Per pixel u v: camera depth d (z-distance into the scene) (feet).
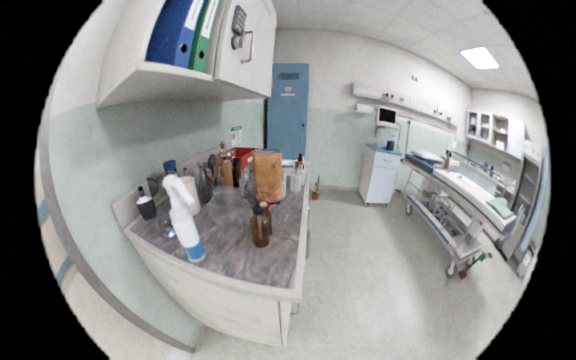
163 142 1.658
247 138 4.917
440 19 1.455
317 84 7.022
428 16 1.768
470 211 2.268
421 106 6.296
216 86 1.399
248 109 4.666
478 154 5.482
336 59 6.403
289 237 1.265
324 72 6.749
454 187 3.270
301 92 5.760
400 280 3.265
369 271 3.833
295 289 0.813
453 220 4.179
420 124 6.907
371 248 4.738
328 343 1.938
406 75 6.042
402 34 4.029
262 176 1.313
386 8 2.632
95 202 0.595
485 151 4.680
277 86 5.751
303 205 1.753
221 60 1.087
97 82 0.355
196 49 0.833
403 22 3.057
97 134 0.577
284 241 1.218
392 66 6.022
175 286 1.103
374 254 4.459
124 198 0.992
